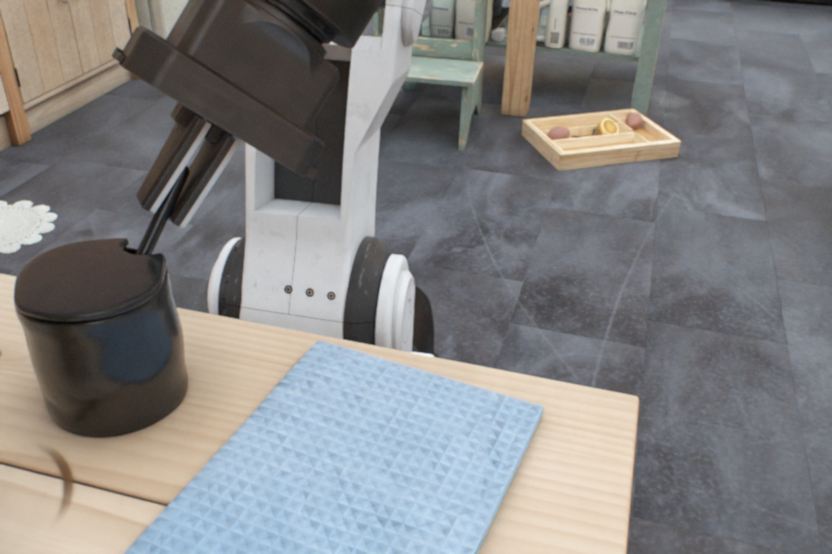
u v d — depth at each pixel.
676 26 4.019
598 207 2.342
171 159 0.445
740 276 2.037
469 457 0.433
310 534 0.391
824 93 3.219
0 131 2.576
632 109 2.870
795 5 4.432
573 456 0.446
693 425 1.570
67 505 0.410
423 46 2.718
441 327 1.827
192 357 0.513
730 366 1.728
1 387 0.485
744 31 3.966
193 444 0.448
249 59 0.433
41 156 2.564
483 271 2.033
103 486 0.422
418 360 0.515
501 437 0.447
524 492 0.423
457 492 0.412
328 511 0.404
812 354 1.769
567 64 3.468
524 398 0.486
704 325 1.854
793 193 2.446
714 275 2.039
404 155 2.627
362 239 0.804
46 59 2.679
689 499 1.410
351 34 0.446
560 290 1.966
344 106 0.770
